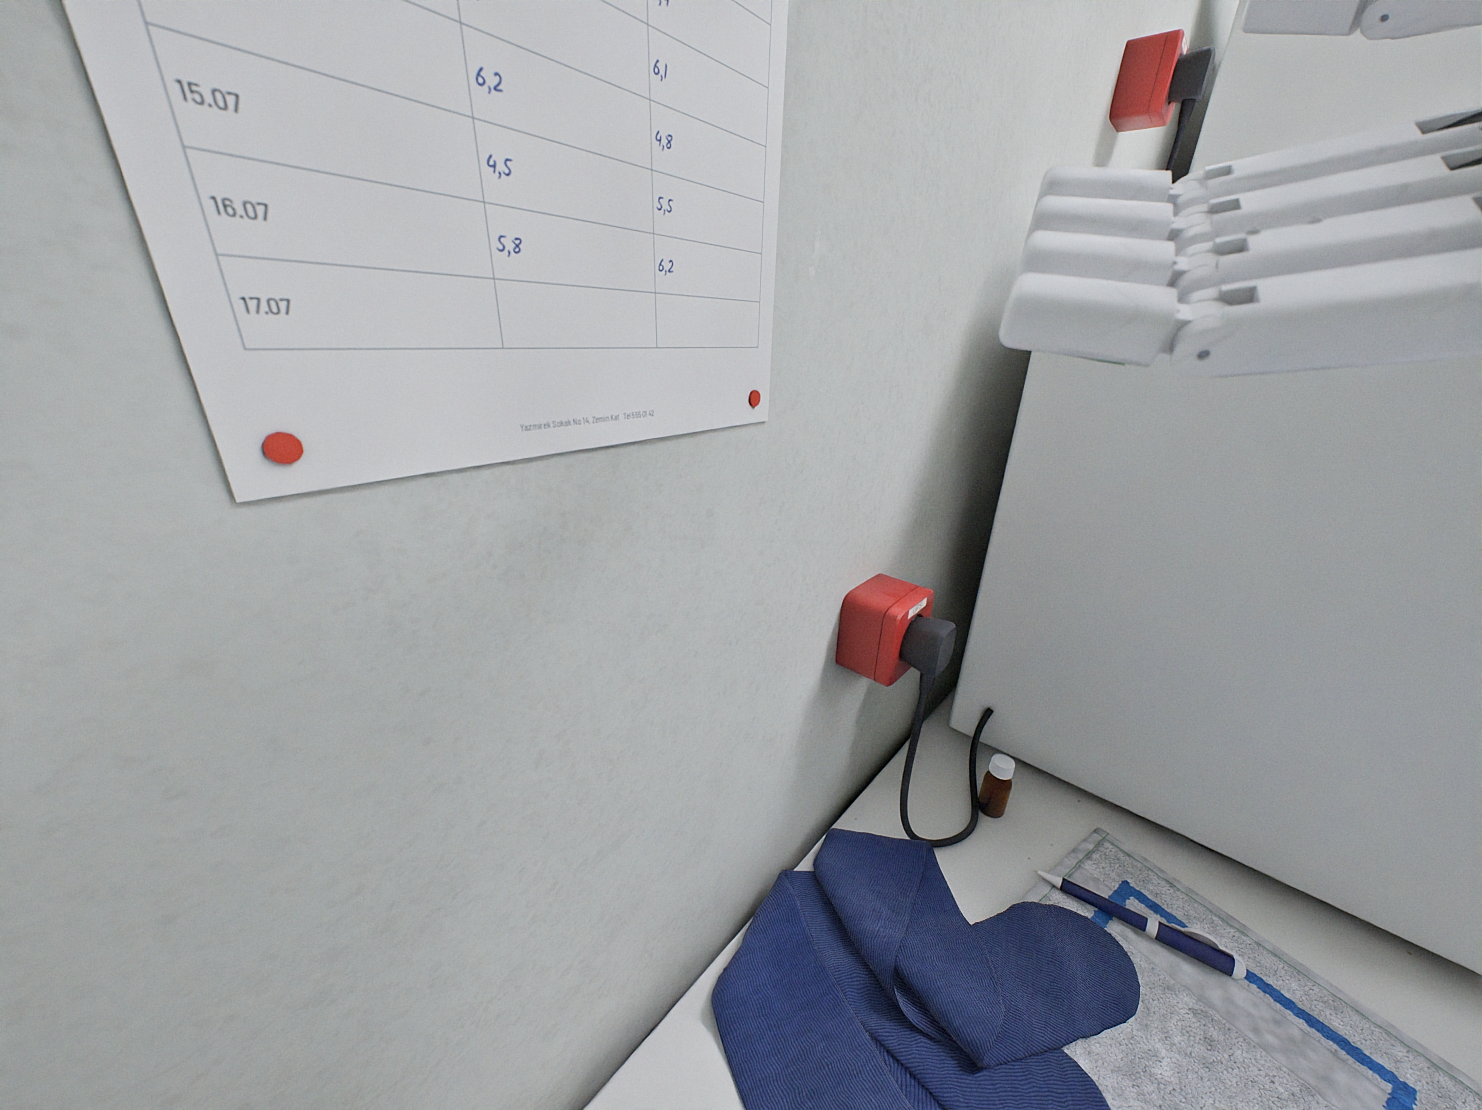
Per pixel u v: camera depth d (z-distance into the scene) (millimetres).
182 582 136
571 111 172
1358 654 390
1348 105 684
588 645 241
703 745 333
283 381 139
